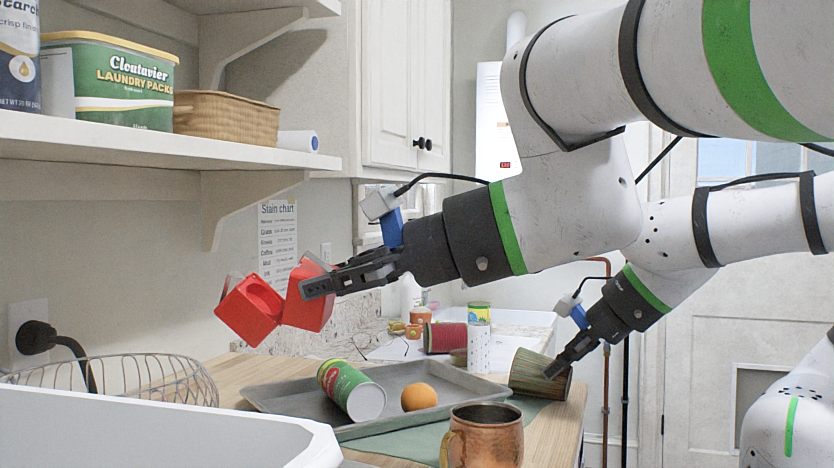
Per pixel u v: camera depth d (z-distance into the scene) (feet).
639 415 10.446
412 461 2.896
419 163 5.708
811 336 9.746
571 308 3.579
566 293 10.765
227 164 3.630
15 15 2.259
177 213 4.345
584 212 2.039
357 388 3.305
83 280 3.600
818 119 0.933
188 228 4.457
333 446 0.938
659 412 10.427
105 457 1.135
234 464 1.058
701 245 2.826
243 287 2.402
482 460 2.531
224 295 2.465
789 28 0.869
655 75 1.219
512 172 10.351
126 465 1.121
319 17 4.451
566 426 3.346
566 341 10.807
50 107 2.680
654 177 10.219
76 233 3.548
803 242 2.630
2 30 2.236
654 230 2.945
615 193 2.037
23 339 3.175
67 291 3.498
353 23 4.501
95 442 1.142
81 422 1.152
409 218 9.569
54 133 2.223
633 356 10.501
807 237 2.587
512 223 2.084
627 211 2.062
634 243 3.008
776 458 2.624
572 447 3.065
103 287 3.740
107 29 3.730
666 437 10.416
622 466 10.434
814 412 2.593
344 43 4.528
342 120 4.564
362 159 4.626
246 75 4.771
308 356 5.629
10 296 3.174
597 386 10.696
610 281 3.550
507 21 10.486
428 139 5.675
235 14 4.320
